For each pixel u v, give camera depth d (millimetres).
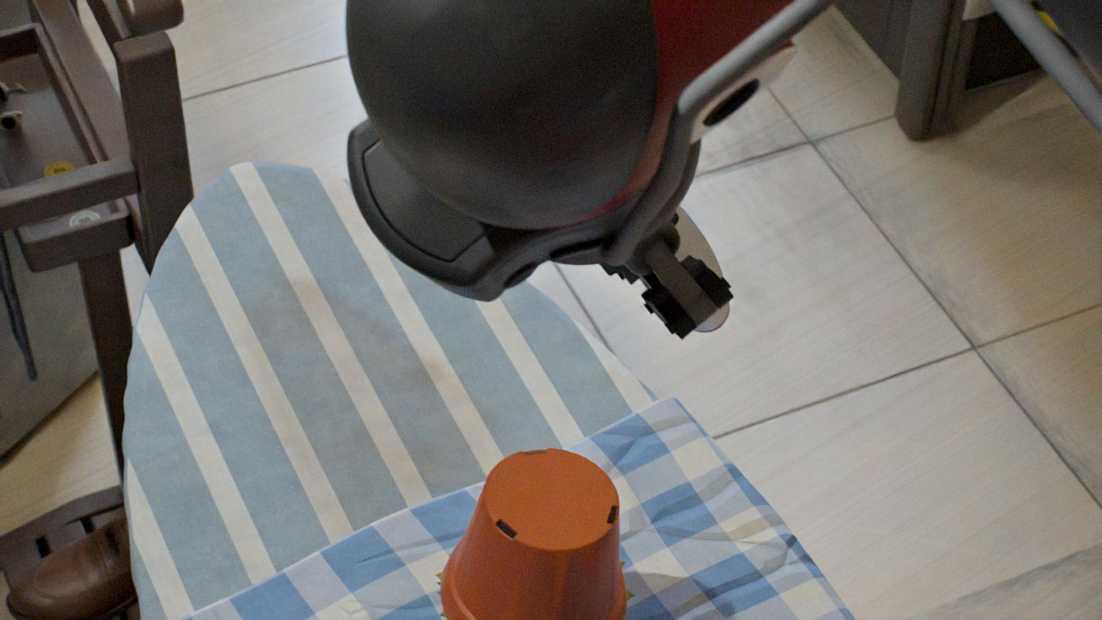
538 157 552
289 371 1388
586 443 1351
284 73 2967
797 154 2877
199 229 1474
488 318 1423
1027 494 2491
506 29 533
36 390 2475
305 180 1509
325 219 1483
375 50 550
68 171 1789
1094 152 2893
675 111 551
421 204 660
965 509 2474
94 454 2499
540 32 534
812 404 2579
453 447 1348
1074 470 2518
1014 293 2710
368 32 550
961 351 2642
